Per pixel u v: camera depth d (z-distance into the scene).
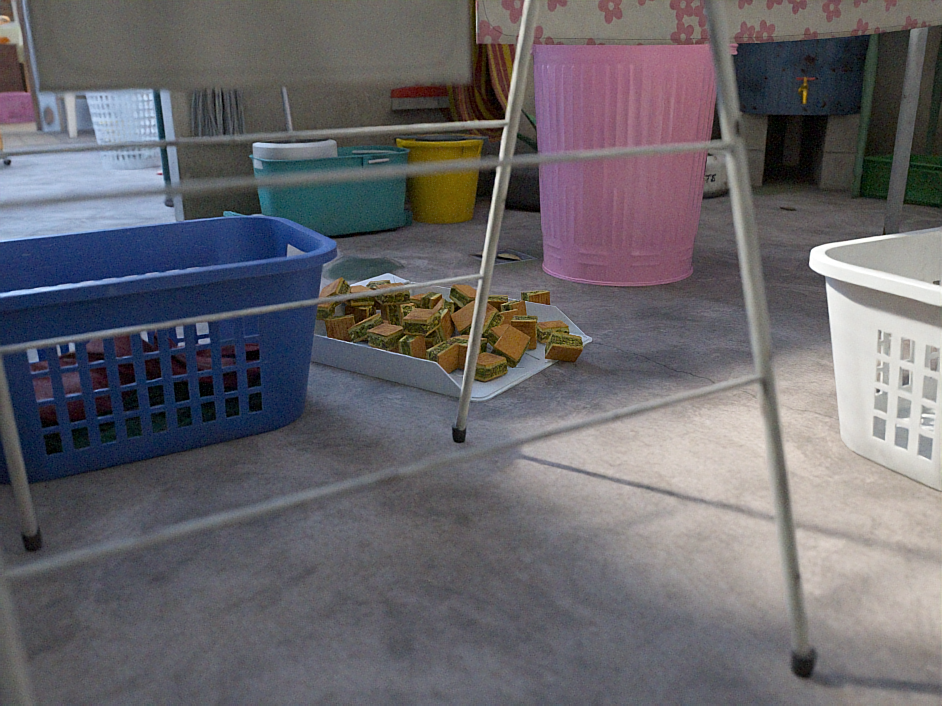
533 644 0.813
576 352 1.532
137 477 1.147
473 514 1.046
